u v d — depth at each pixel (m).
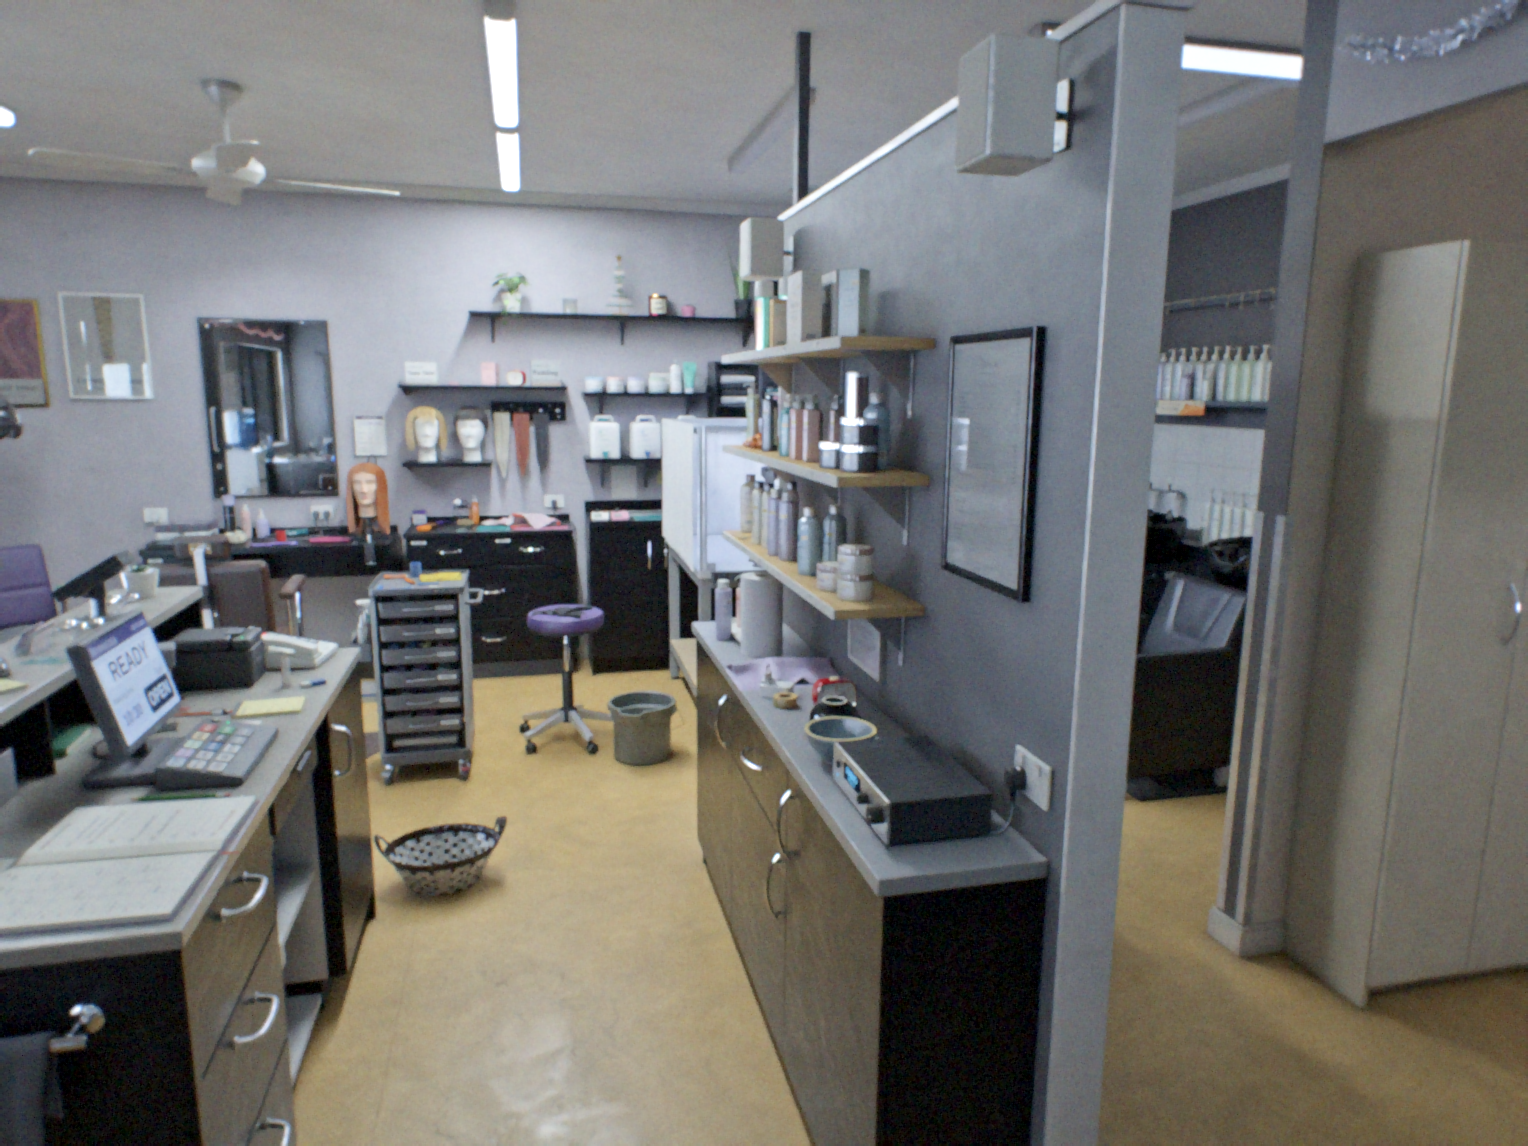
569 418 5.786
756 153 4.287
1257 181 4.869
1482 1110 2.277
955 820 1.688
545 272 5.610
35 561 4.888
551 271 5.617
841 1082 1.837
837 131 4.153
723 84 3.531
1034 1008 1.685
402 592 3.955
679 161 4.722
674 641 5.527
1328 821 2.740
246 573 4.084
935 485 2.040
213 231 5.182
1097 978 1.644
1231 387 5.005
